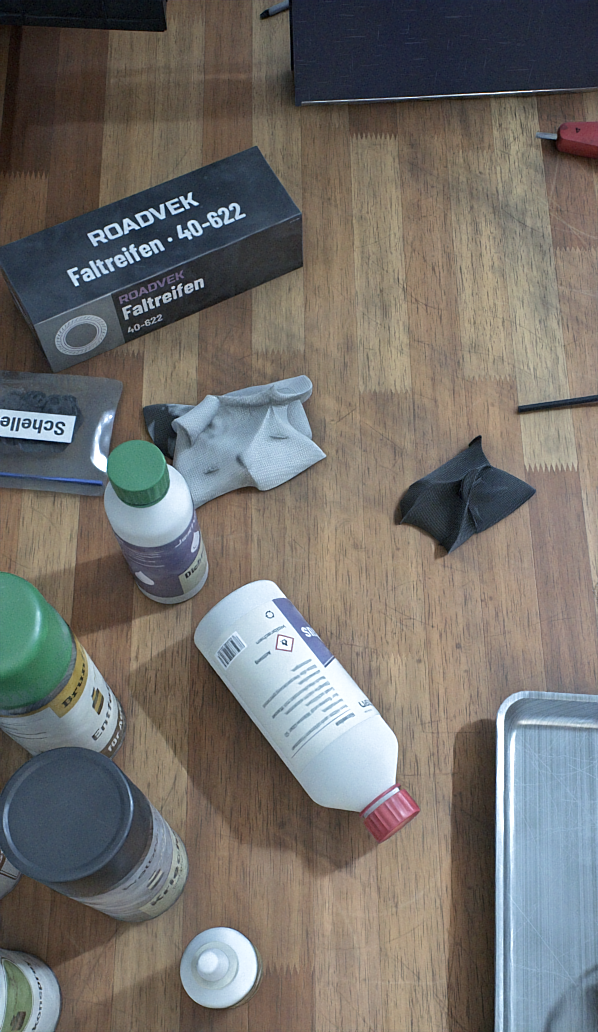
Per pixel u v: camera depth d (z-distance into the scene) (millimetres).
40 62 902
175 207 782
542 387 815
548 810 694
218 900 661
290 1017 639
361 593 743
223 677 671
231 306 825
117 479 592
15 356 797
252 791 688
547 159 898
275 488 770
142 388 794
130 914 612
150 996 639
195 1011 637
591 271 858
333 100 901
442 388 809
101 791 479
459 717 714
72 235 767
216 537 753
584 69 904
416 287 842
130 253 764
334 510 766
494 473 776
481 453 771
